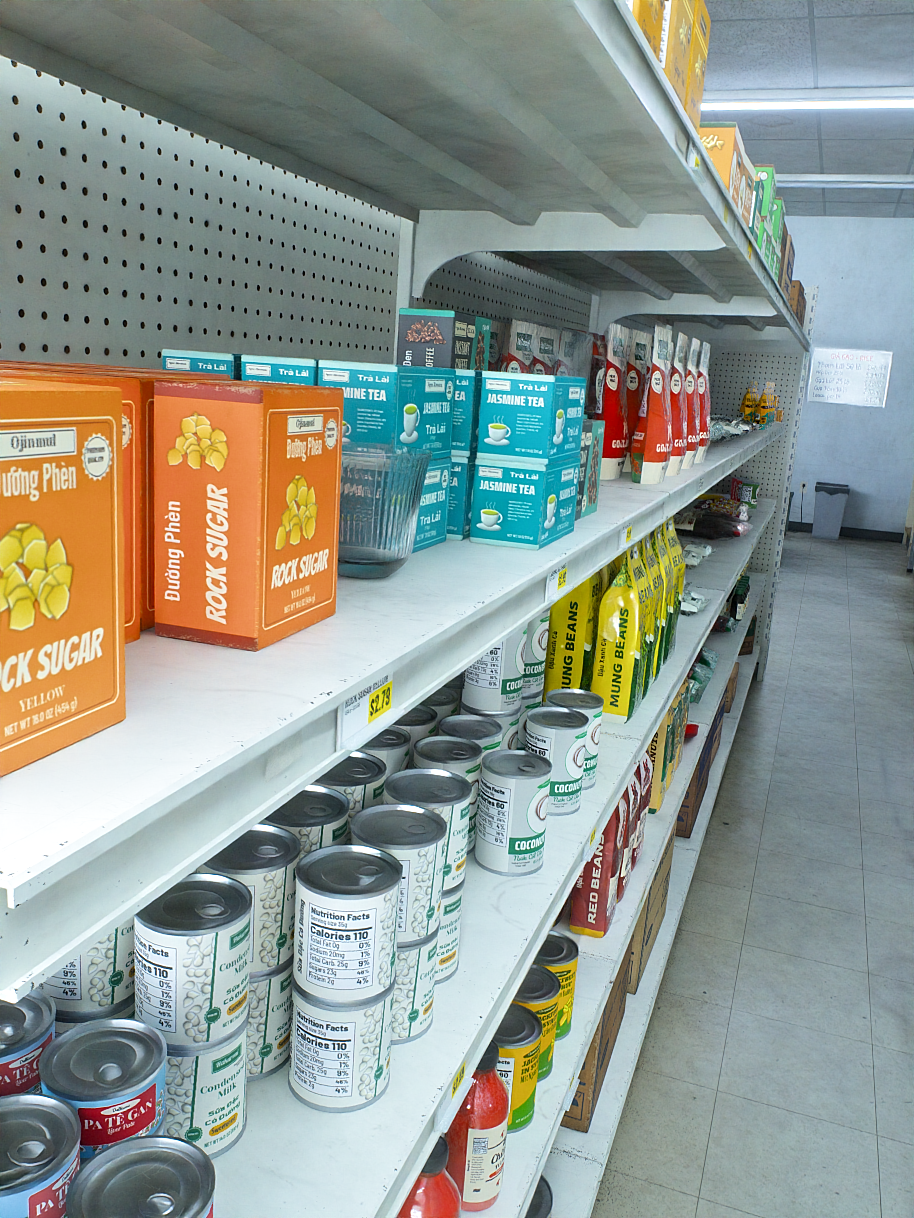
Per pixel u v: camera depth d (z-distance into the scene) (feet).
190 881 2.245
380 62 2.440
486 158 3.467
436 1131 2.459
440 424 2.746
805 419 33.822
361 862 2.380
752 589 14.865
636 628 4.946
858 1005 7.987
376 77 2.571
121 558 1.299
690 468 5.983
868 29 15.642
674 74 2.922
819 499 32.931
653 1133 6.479
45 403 1.136
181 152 3.158
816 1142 6.499
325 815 2.608
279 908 2.350
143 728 1.332
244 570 1.679
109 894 1.110
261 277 3.683
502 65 2.397
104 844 1.055
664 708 5.691
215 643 1.724
